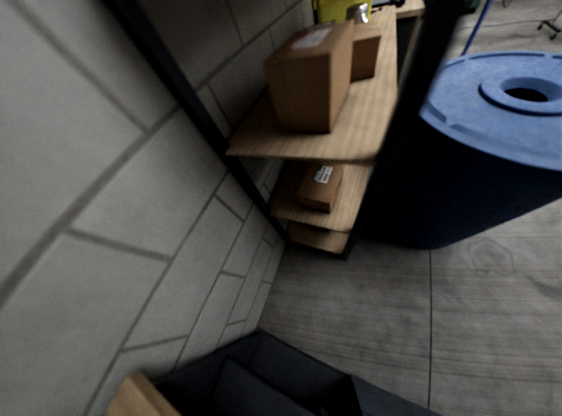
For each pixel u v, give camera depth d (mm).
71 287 241
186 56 344
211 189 489
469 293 837
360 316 926
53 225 215
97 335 281
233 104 504
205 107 416
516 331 703
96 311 276
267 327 1021
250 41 517
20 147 177
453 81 545
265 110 529
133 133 288
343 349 867
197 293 508
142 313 358
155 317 388
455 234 724
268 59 312
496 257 880
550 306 704
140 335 358
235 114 520
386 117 363
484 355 698
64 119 208
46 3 168
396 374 757
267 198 845
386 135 253
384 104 388
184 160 392
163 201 363
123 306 318
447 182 526
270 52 626
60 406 233
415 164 607
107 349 298
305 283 1101
